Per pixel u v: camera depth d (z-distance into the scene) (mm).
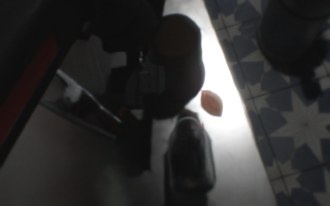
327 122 1423
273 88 1469
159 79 418
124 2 278
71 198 547
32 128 578
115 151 562
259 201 533
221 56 595
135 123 572
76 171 557
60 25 208
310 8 1127
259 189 537
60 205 545
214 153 554
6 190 554
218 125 565
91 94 562
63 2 205
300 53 1445
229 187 540
